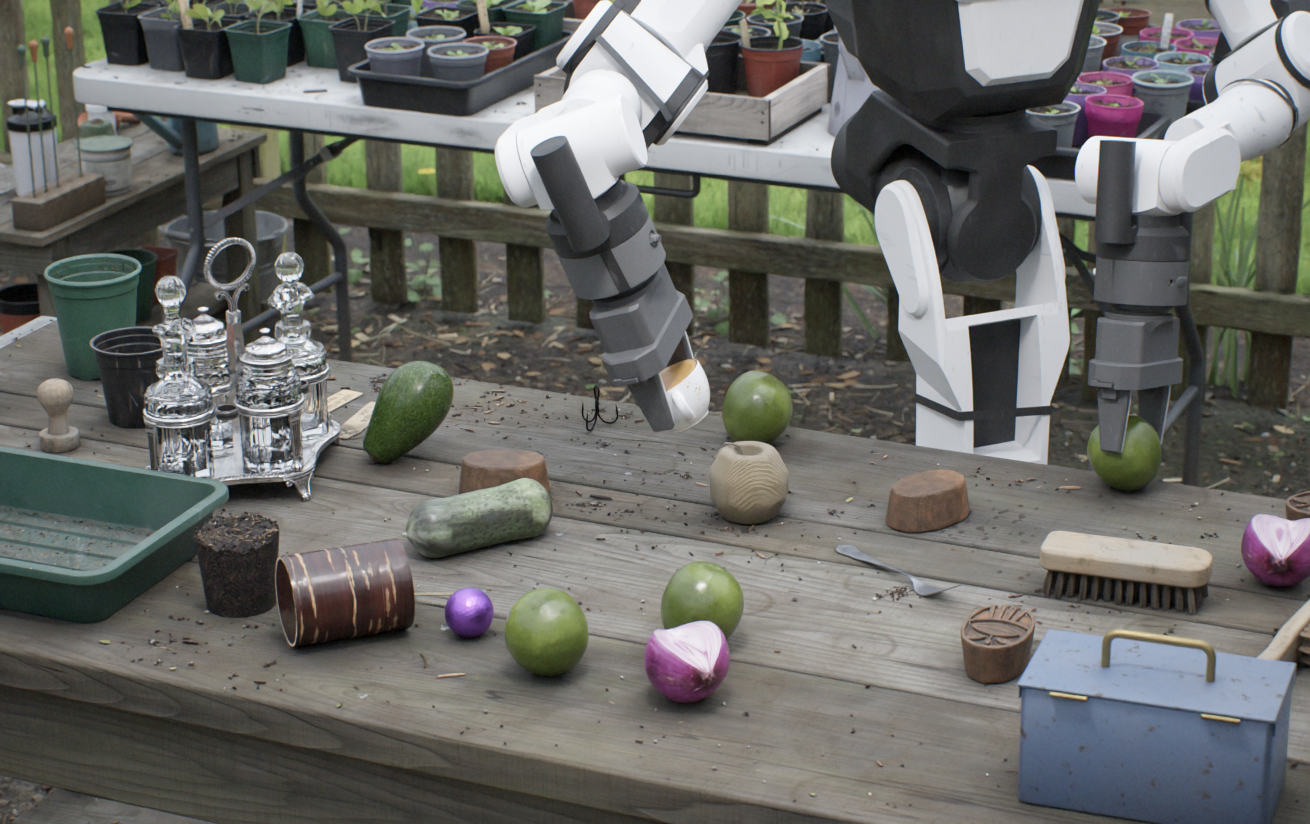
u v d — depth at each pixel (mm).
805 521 2733
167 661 2461
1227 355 5351
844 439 2933
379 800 2419
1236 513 2738
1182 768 2148
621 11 2718
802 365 5546
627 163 2467
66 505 2761
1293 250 5109
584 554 2666
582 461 2885
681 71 2705
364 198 5772
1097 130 4097
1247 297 5130
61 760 2555
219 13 4631
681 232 5522
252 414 2767
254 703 2393
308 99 4507
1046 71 2915
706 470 2858
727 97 4204
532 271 5721
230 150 5344
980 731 2320
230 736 2464
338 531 2724
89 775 2547
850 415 5294
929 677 2414
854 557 2646
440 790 2388
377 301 5941
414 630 2514
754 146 4216
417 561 2655
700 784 2242
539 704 2376
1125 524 2716
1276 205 5095
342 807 2438
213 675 2435
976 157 2955
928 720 2340
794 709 2361
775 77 4328
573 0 4763
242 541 2531
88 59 7860
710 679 2336
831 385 5425
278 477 2781
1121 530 2703
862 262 5396
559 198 2442
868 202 3150
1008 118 2972
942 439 3072
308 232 5895
